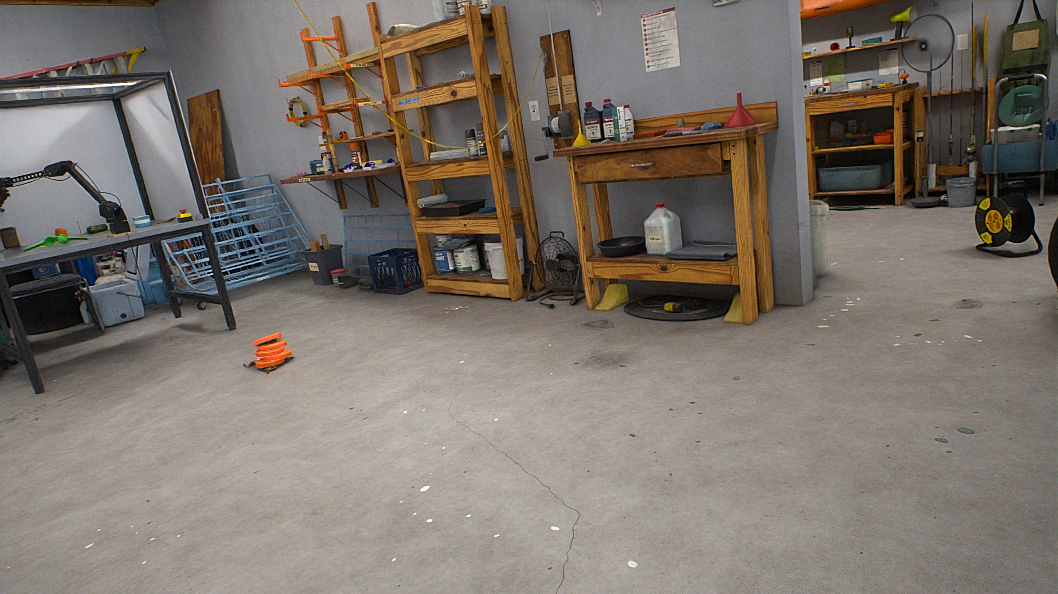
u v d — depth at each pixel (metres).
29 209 4.561
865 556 1.559
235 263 5.924
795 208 3.214
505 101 4.094
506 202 4.107
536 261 4.154
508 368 3.094
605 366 2.939
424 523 1.964
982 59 5.138
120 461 2.729
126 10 6.802
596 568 1.659
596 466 2.131
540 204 4.267
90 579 1.942
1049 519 1.587
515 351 3.307
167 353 4.263
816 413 2.250
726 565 1.600
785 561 1.583
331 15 5.107
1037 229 4.028
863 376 2.466
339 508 2.117
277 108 5.979
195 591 1.812
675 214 3.533
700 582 1.557
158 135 4.616
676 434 2.254
